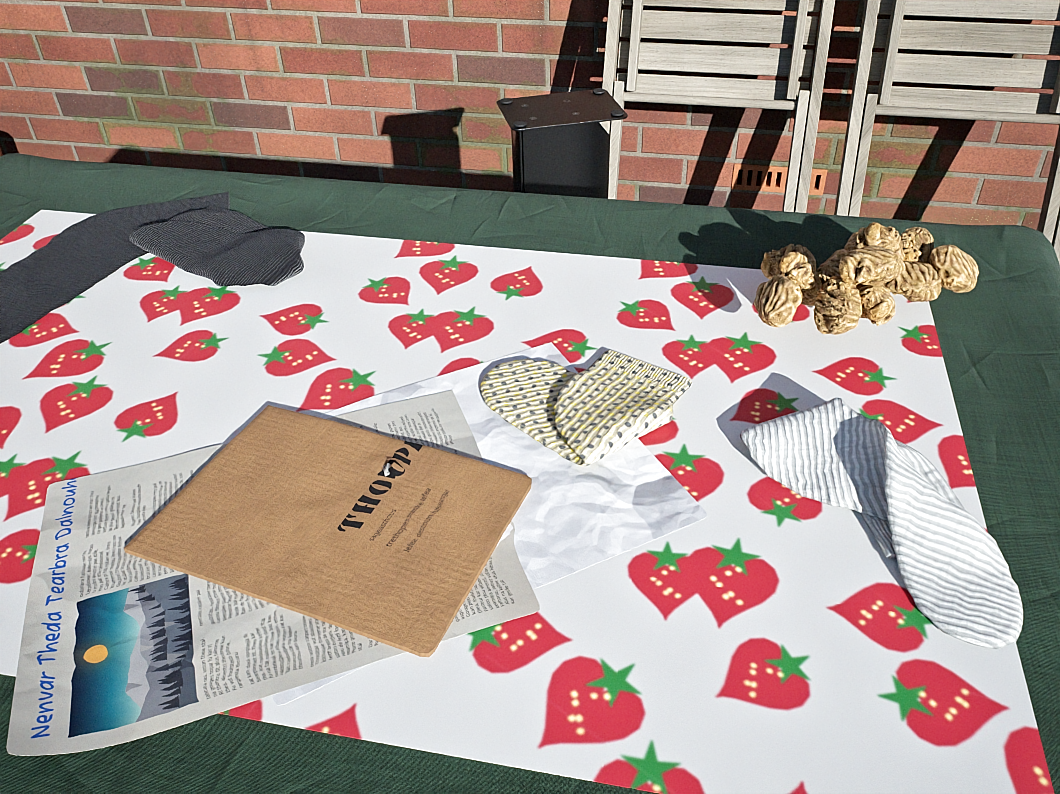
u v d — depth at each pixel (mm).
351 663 484
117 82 2356
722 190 2208
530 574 531
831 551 541
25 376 695
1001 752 439
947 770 432
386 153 2328
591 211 886
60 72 2371
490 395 658
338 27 2148
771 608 509
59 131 2485
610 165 1899
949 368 682
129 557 547
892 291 714
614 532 556
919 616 503
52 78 2387
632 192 2258
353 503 572
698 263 811
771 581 524
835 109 2036
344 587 519
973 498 573
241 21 2186
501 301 766
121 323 751
